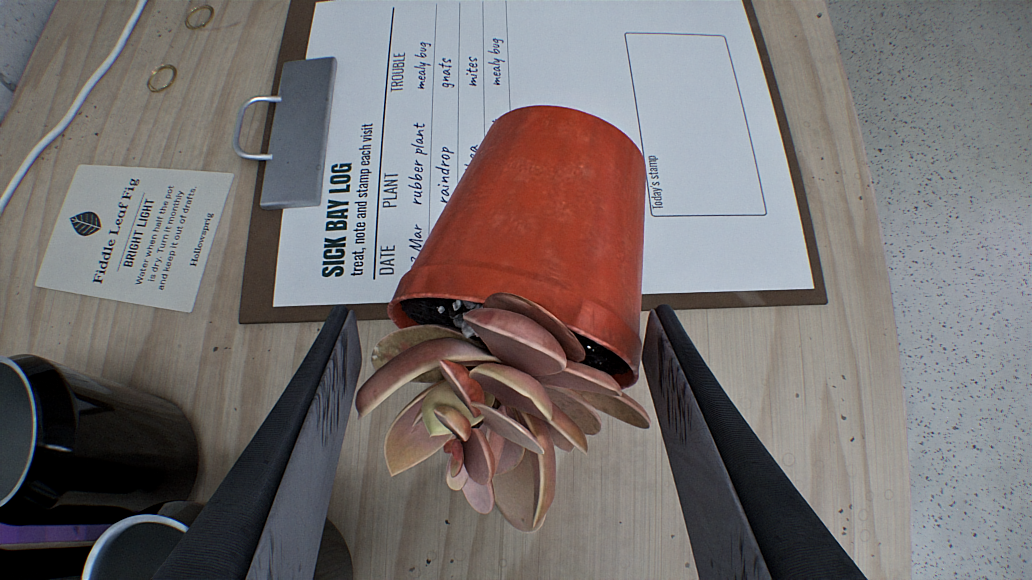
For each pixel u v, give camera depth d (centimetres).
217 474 27.3
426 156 31.7
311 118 31.9
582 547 26.1
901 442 27.0
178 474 24.7
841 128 32.5
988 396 111.2
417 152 31.8
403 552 26.1
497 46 33.9
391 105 32.8
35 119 34.4
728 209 30.5
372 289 29.5
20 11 35.2
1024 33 143.5
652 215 30.4
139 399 23.7
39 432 16.6
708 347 28.7
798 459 27.0
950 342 115.2
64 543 20.2
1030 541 101.1
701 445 8.0
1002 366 113.1
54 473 17.0
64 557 18.8
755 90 32.8
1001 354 114.0
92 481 18.7
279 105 32.3
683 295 29.2
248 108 33.6
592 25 34.3
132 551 18.1
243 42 35.3
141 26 36.4
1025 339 114.8
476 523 26.5
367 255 30.0
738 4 34.9
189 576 5.5
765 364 28.4
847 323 28.9
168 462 23.9
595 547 26.1
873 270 29.8
